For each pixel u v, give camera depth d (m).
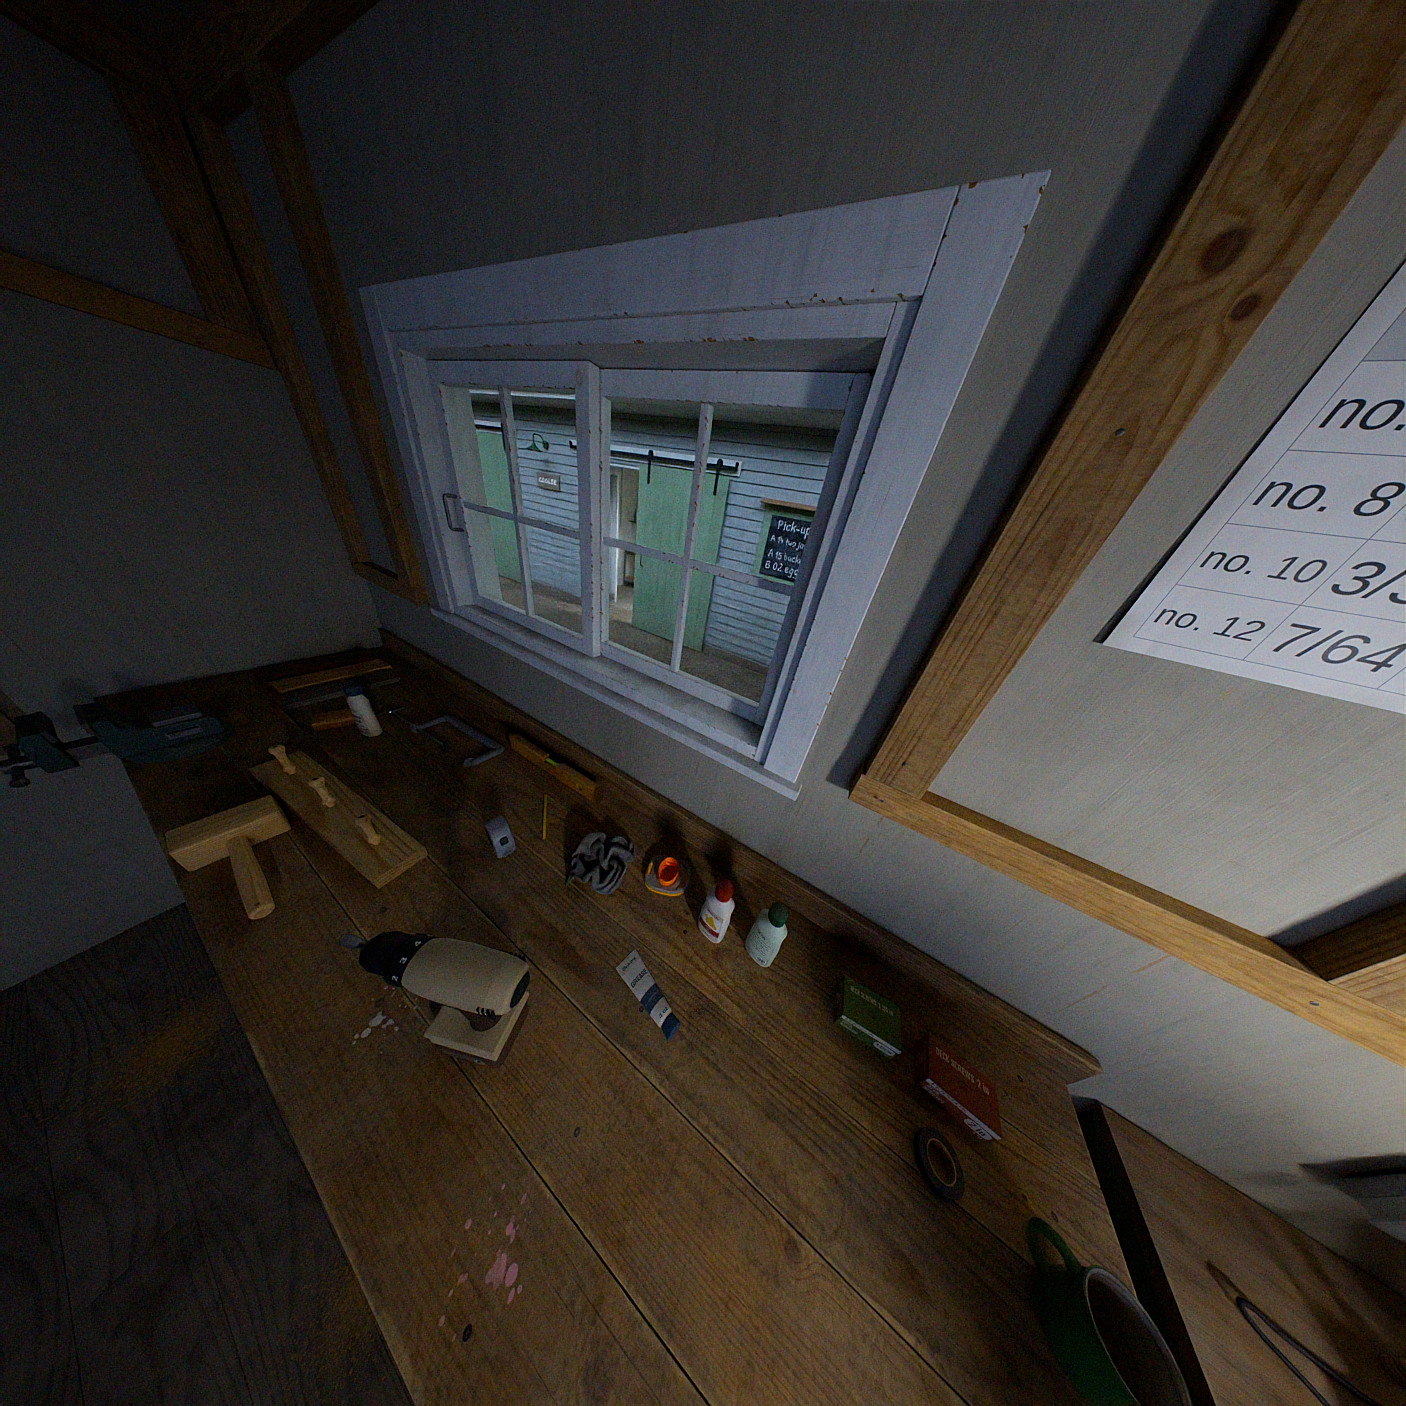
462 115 0.496
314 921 0.587
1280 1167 0.479
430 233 0.598
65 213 0.714
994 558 0.360
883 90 0.306
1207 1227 0.481
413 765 0.923
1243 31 0.226
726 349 0.460
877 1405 0.333
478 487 0.982
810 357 0.436
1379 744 0.305
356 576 1.316
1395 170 0.219
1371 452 0.257
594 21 0.385
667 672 0.819
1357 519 0.269
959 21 0.275
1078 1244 0.438
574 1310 0.347
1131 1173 0.513
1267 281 0.235
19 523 0.782
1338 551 0.278
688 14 0.347
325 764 0.874
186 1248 0.724
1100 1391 0.336
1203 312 0.251
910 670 0.476
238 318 0.902
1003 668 0.392
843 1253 0.402
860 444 0.409
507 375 0.688
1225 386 0.277
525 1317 0.339
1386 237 0.228
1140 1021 0.499
